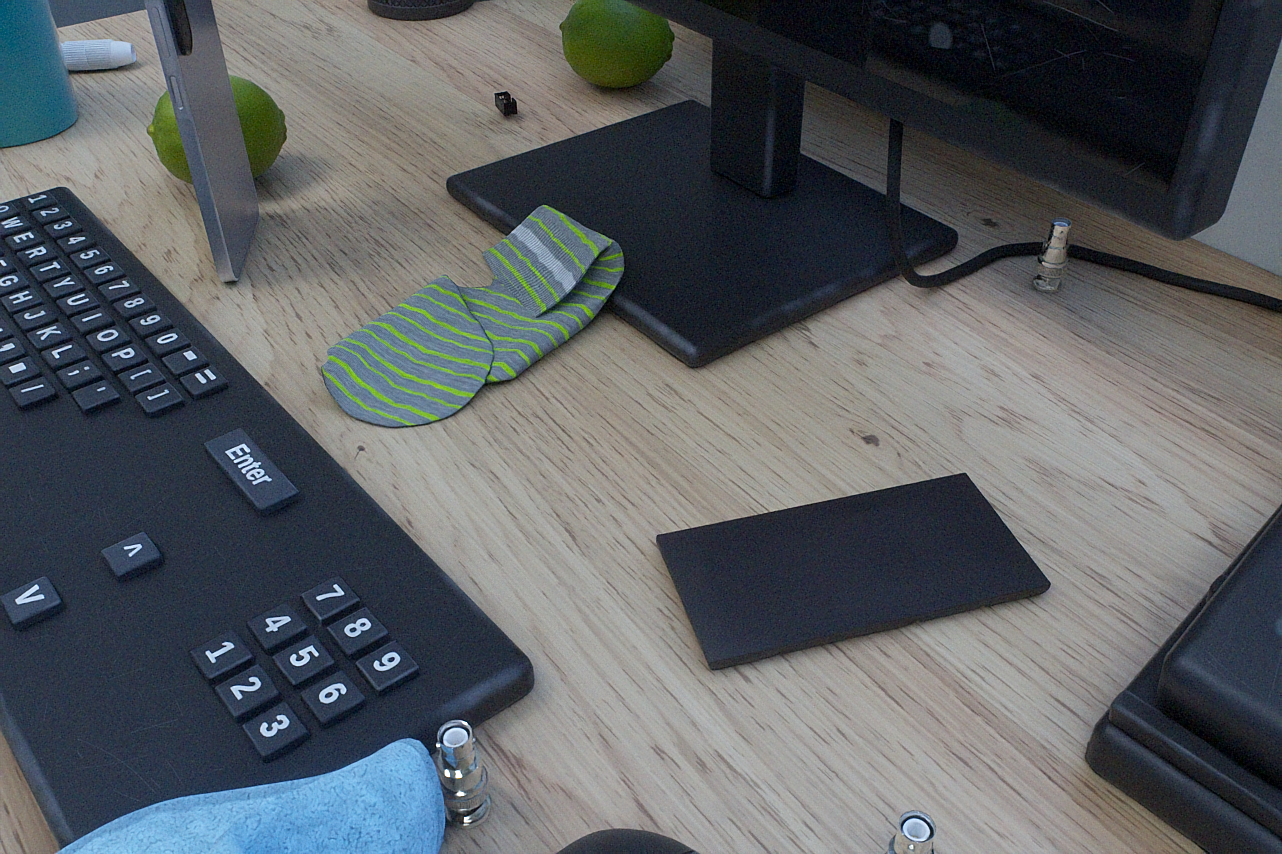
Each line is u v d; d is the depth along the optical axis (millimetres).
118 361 501
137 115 747
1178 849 342
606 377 525
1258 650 323
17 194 663
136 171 685
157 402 478
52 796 338
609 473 474
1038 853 341
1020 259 606
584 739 372
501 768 364
